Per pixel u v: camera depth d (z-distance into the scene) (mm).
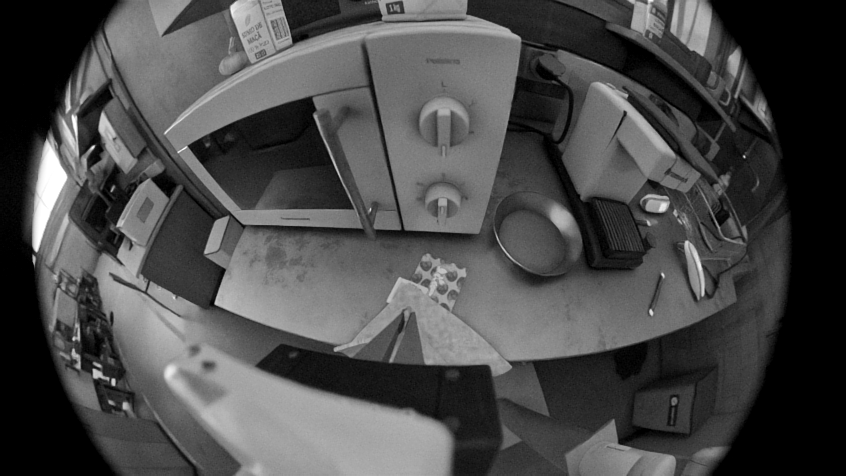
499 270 294
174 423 614
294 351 108
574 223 286
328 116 130
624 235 241
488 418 62
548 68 275
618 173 233
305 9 190
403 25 120
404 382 89
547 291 269
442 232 334
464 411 68
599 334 222
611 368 799
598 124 222
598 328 227
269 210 314
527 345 236
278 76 130
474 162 200
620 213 263
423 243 327
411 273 304
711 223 257
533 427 426
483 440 53
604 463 133
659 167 130
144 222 632
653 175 142
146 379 757
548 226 319
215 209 1126
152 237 690
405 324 207
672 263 243
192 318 1170
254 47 155
